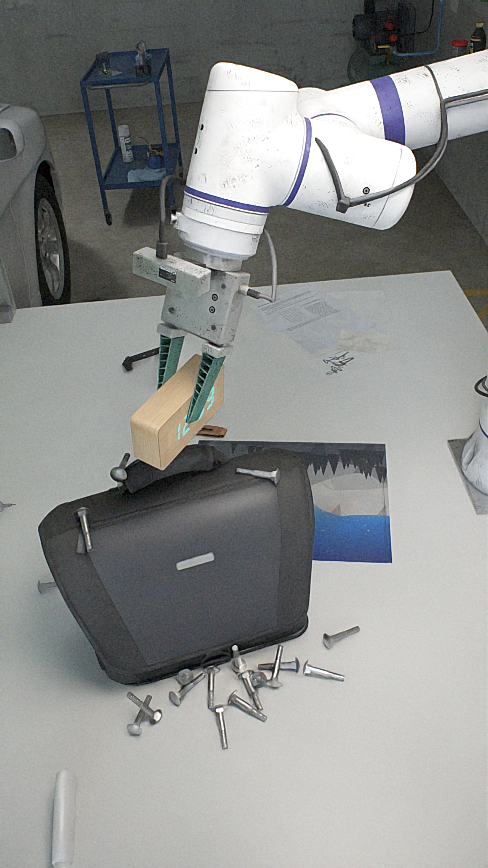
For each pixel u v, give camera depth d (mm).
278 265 3807
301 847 944
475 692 1096
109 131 5784
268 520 1074
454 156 4256
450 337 1842
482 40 3287
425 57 4665
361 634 1190
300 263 3808
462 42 3381
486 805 968
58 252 3554
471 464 1407
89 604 1031
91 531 1036
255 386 1736
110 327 1990
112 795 1013
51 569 1019
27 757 1064
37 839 972
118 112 6181
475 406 1623
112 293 3695
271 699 1111
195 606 1084
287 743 1056
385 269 3698
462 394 1659
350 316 1948
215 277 853
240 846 950
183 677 1112
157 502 1060
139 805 1000
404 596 1242
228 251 820
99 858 949
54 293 3412
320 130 798
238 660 1133
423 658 1148
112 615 1048
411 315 1934
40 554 1371
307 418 1630
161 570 1045
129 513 1050
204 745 1062
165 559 1044
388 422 1600
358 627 1191
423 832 947
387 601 1236
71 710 1118
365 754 1035
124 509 1053
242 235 818
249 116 760
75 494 1491
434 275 2093
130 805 1001
